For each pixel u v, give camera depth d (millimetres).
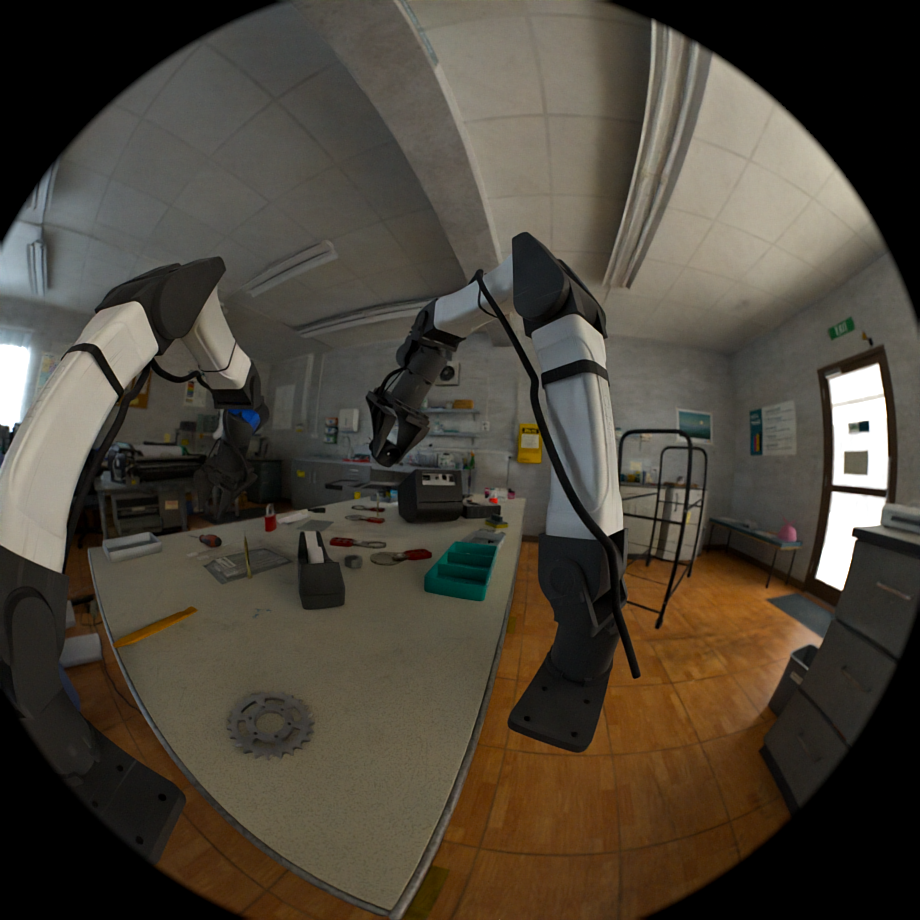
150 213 639
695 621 1179
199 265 147
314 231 1489
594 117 456
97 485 820
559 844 207
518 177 1013
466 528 801
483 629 299
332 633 262
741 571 1686
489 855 209
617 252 1411
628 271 1550
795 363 1119
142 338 116
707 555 2312
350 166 932
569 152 739
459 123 605
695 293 1559
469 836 280
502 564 522
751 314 1382
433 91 396
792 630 615
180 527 1466
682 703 608
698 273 1302
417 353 448
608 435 206
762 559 1605
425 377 454
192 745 70
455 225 1316
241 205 1009
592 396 203
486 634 288
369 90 362
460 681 208
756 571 1579
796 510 1202
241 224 1193
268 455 4731
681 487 2229
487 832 290
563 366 219
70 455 65
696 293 1552
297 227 1404
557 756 551
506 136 721
